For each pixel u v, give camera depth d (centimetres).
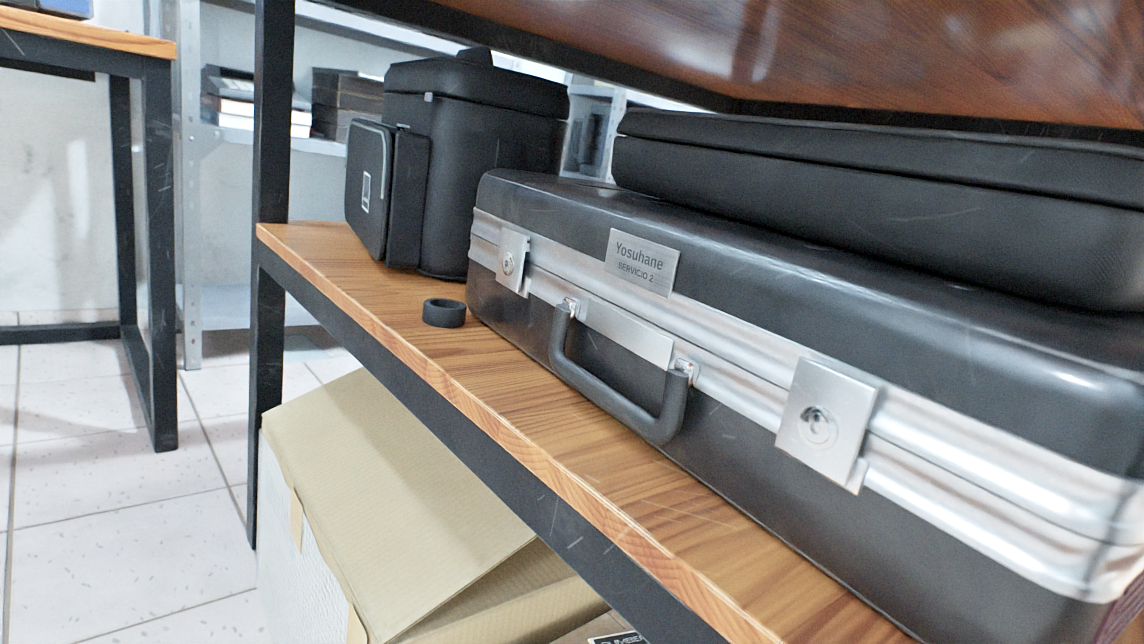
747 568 29.9
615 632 64.0
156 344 115.8
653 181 48.9
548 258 48.0
